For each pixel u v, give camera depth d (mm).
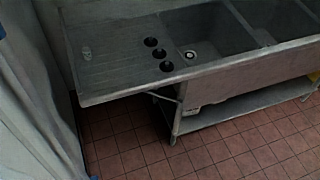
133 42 1194
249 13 1616
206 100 1350
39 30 1272
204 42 1650
